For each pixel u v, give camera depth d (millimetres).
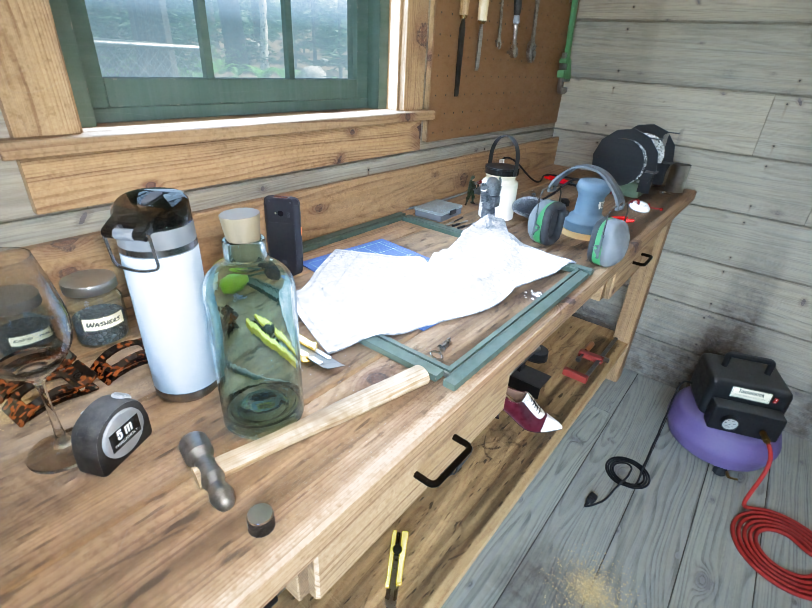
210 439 542
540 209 1138
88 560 410
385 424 582
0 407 566
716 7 1640
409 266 975
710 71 1711
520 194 1628
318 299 818
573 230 1247
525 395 1585
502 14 1421
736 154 1755
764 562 1426
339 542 540
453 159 1494
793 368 1869
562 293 919
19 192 690
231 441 542
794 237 1726
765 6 1564
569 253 1146
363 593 1065
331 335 740
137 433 515
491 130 1651
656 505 1599
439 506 1283
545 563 1389
